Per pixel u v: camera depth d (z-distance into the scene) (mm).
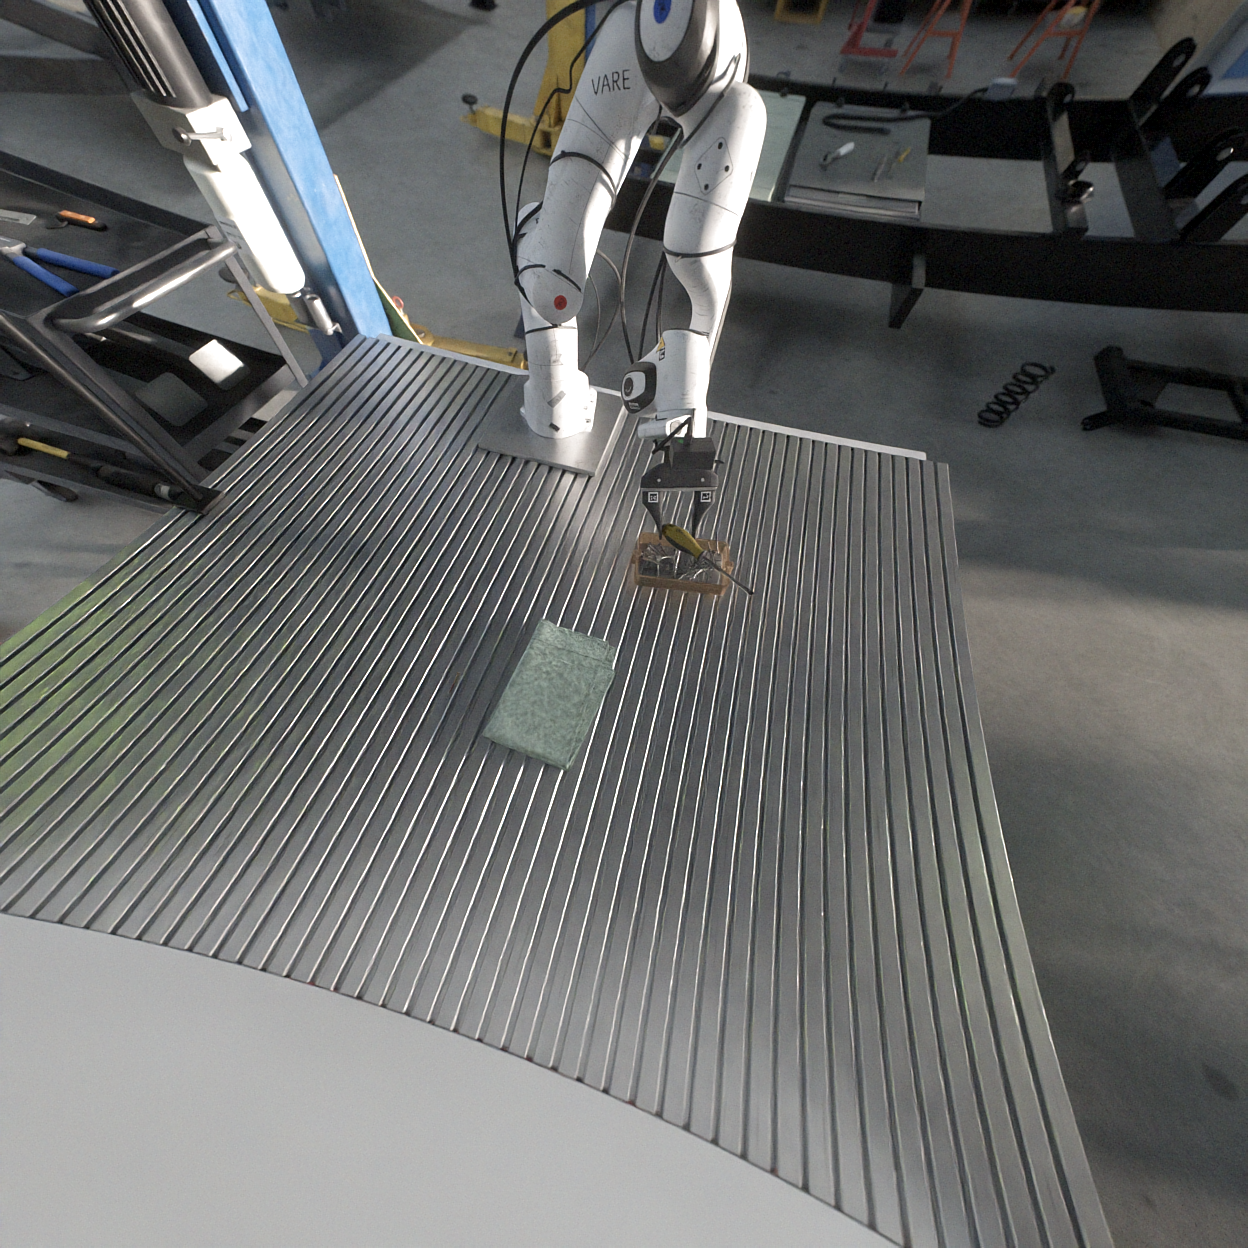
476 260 3085
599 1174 435
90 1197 293
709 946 666
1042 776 1579
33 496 1933
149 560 938
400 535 1002
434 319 2737
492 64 4707
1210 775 1620
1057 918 1388
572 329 998
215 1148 337
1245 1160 1213
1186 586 1997
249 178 1649
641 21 643
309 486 1056
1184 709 1729
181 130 1431
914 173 2512
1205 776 1618
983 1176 593
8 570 1768
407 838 720
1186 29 4852
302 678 831
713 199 710
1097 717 1694
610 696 840
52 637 852
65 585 1749
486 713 825
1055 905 1403
